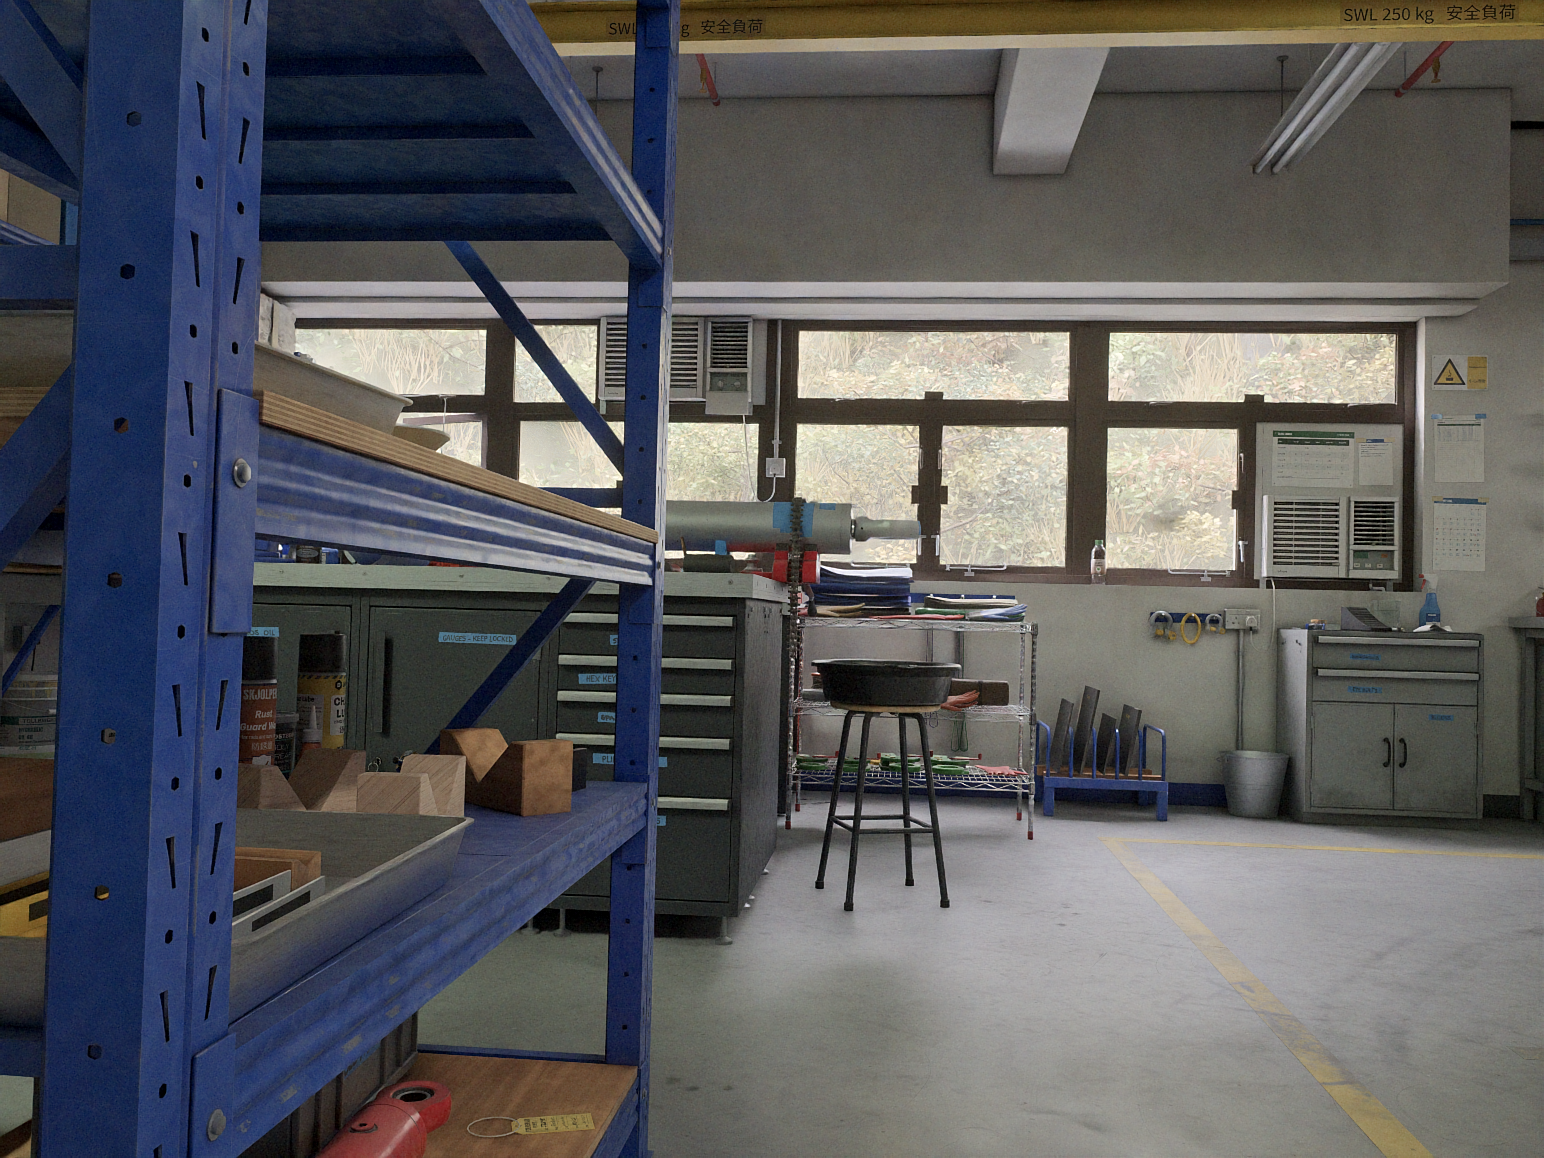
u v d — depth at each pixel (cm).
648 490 183.1
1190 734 570.9
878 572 514.1
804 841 453.7
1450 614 561.9
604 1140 159.5
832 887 377.9
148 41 62.1
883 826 490.9
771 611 362.7
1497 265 520.7
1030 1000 270.2
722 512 380.8
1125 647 574.9
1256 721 568.3
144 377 61.5
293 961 79.8
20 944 70.5
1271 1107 213.4
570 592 186.6
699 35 392.3
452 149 154.4
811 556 377.0
